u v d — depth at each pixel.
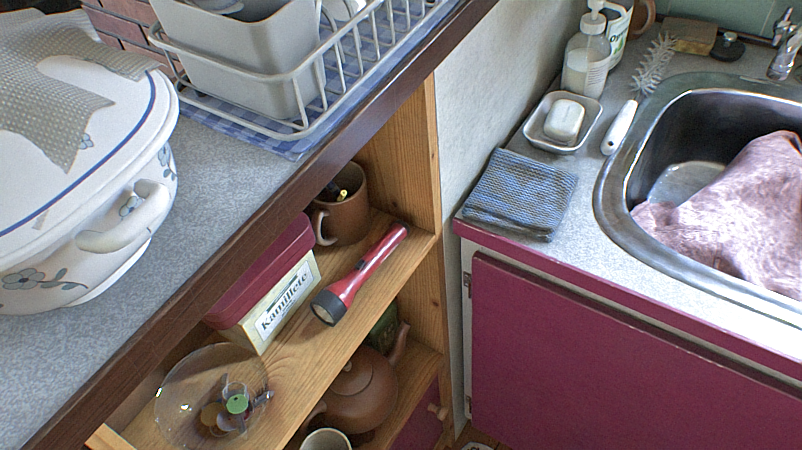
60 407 0.361
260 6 0.426
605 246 0.754
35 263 0.324
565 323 0.839
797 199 0.871
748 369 0.712
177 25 0.470
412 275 0.913
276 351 0.702
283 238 0.672
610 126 0.868
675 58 0.986
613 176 0.828
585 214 0.790
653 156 0.951
